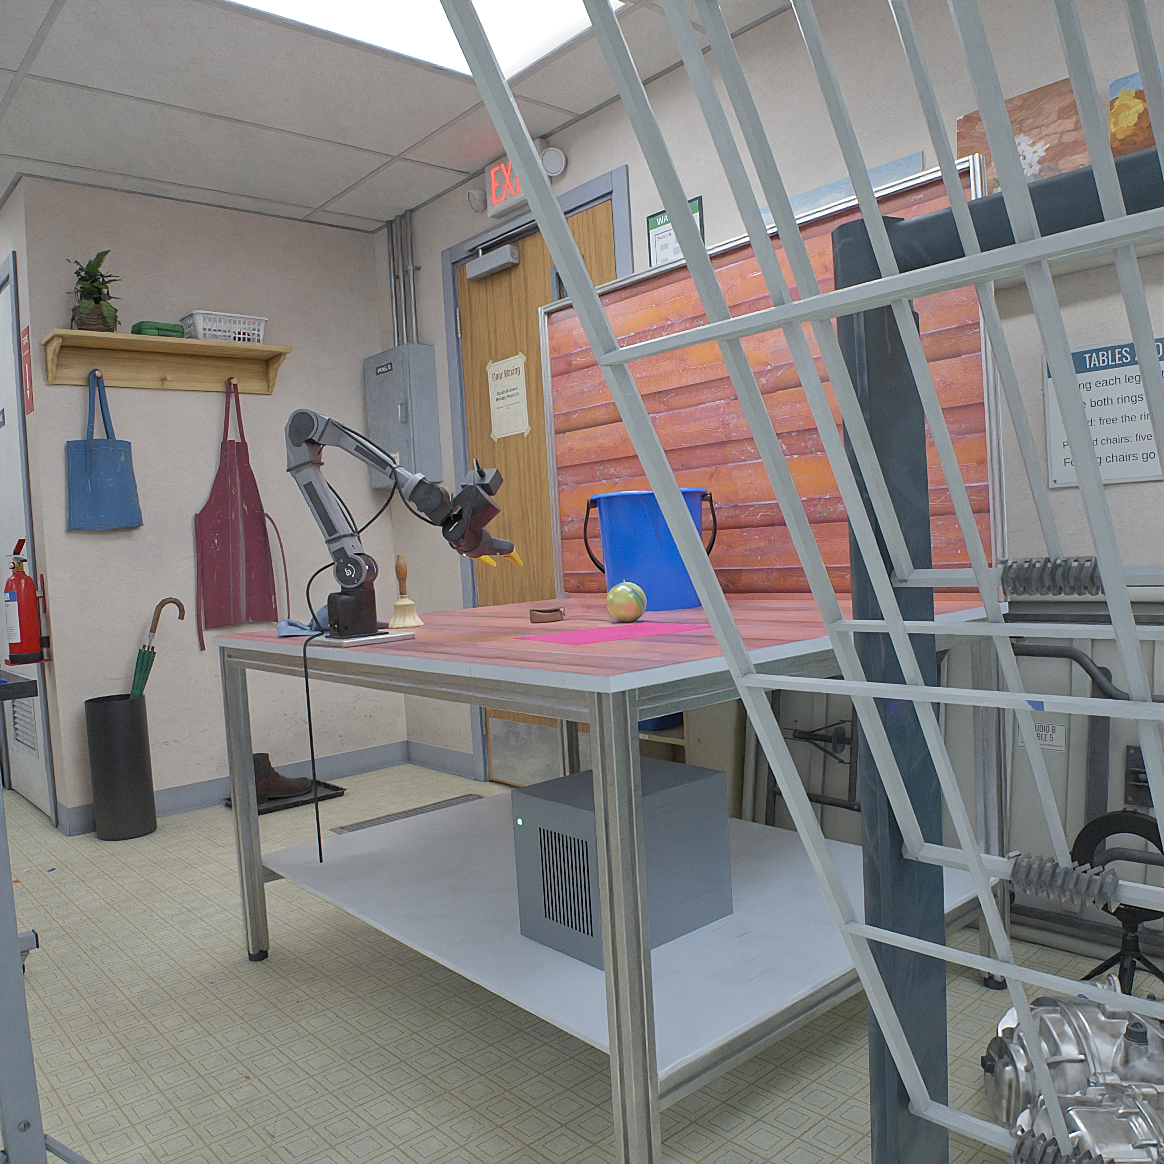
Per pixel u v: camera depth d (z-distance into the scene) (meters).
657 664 1.239
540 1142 1.462
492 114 0.191
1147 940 1.845
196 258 3.652
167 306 3.580
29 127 2.894
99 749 3.238
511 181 3.357
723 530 2.367
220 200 3.642
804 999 1.426
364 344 4.135
